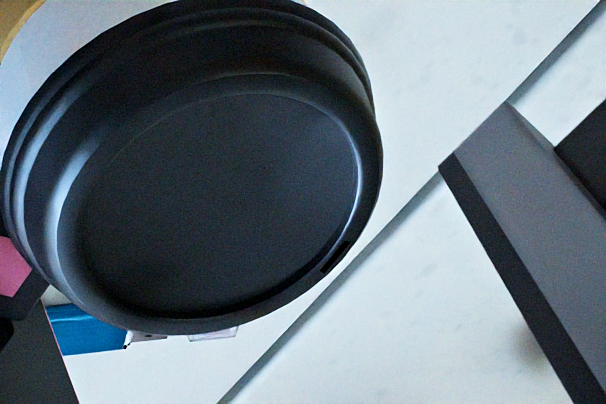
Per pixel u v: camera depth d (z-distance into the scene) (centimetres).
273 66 19.1
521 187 7.7
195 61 18.8
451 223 41.0
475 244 42.3
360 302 41.9
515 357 48.0
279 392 43.4
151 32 18.9
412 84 36.1
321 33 20.2
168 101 18.7
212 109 19.4
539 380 49.9
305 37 19.9
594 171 8.0
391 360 44.8
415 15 34.4
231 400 43.0
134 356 39.1
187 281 21.6
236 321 22.4
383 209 39.2
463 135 38.4
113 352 38.5
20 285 29.4
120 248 20.6
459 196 8.3
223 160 20.1
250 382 42.7
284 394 43.6
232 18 19.3
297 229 21.7
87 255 20.4
